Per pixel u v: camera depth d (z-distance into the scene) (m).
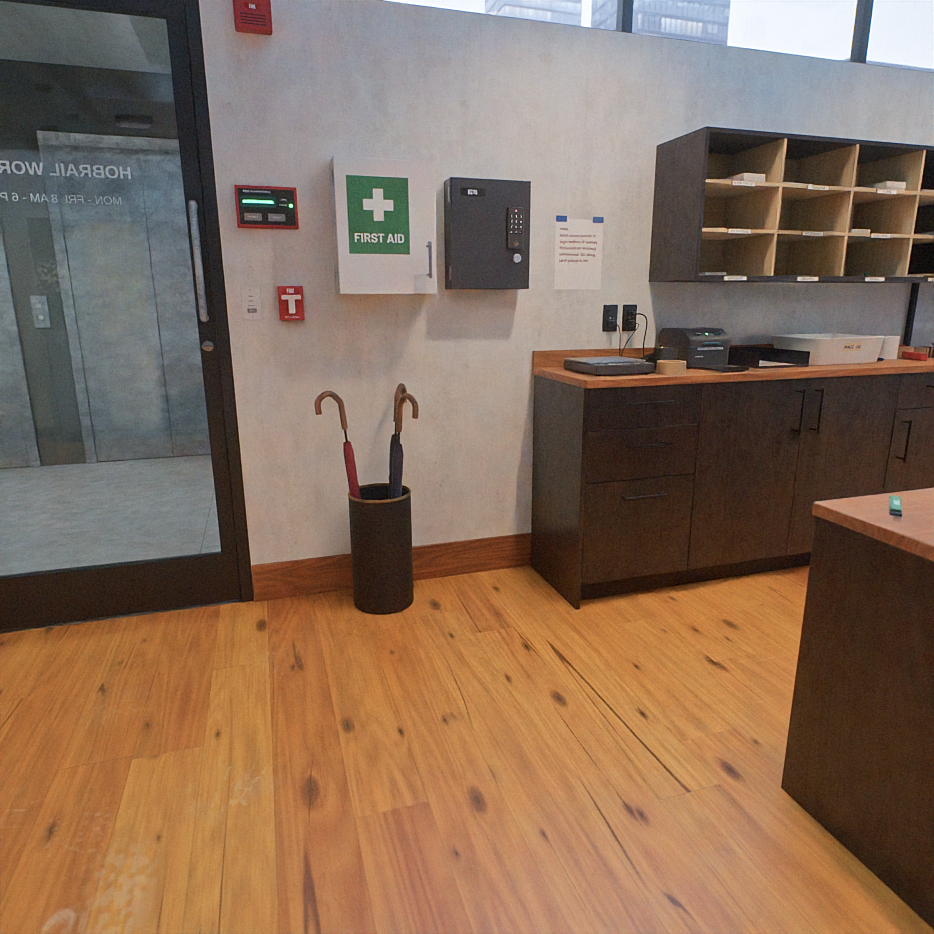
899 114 3.064
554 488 2.672
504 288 2.575
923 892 1.276
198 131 2.224
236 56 2.211
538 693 2.025
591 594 2.660
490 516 2.899
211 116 2.229
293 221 2.353
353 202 2.292
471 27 2.413
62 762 1.731
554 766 1.708
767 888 1.352
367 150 2.402
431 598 2.673
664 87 2.689
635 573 2.616
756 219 2.719
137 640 2.351
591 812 1.555
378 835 1.490
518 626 2.441
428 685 2.069
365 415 2.626
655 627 2.429
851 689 1.402
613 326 2.859
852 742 1.410
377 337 2.569
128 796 1.611
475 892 1.346
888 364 2.848
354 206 2.296
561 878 1.378
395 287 2.403
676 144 2.606
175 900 1.331
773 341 3.143
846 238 2.740
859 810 1.407
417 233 2.382
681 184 2.596
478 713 1.928
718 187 2.603
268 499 2.585
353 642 2.331
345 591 2.740
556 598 2.668
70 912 1.306
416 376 2.652
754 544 2.770
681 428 2.524
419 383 2.663
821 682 1.479
